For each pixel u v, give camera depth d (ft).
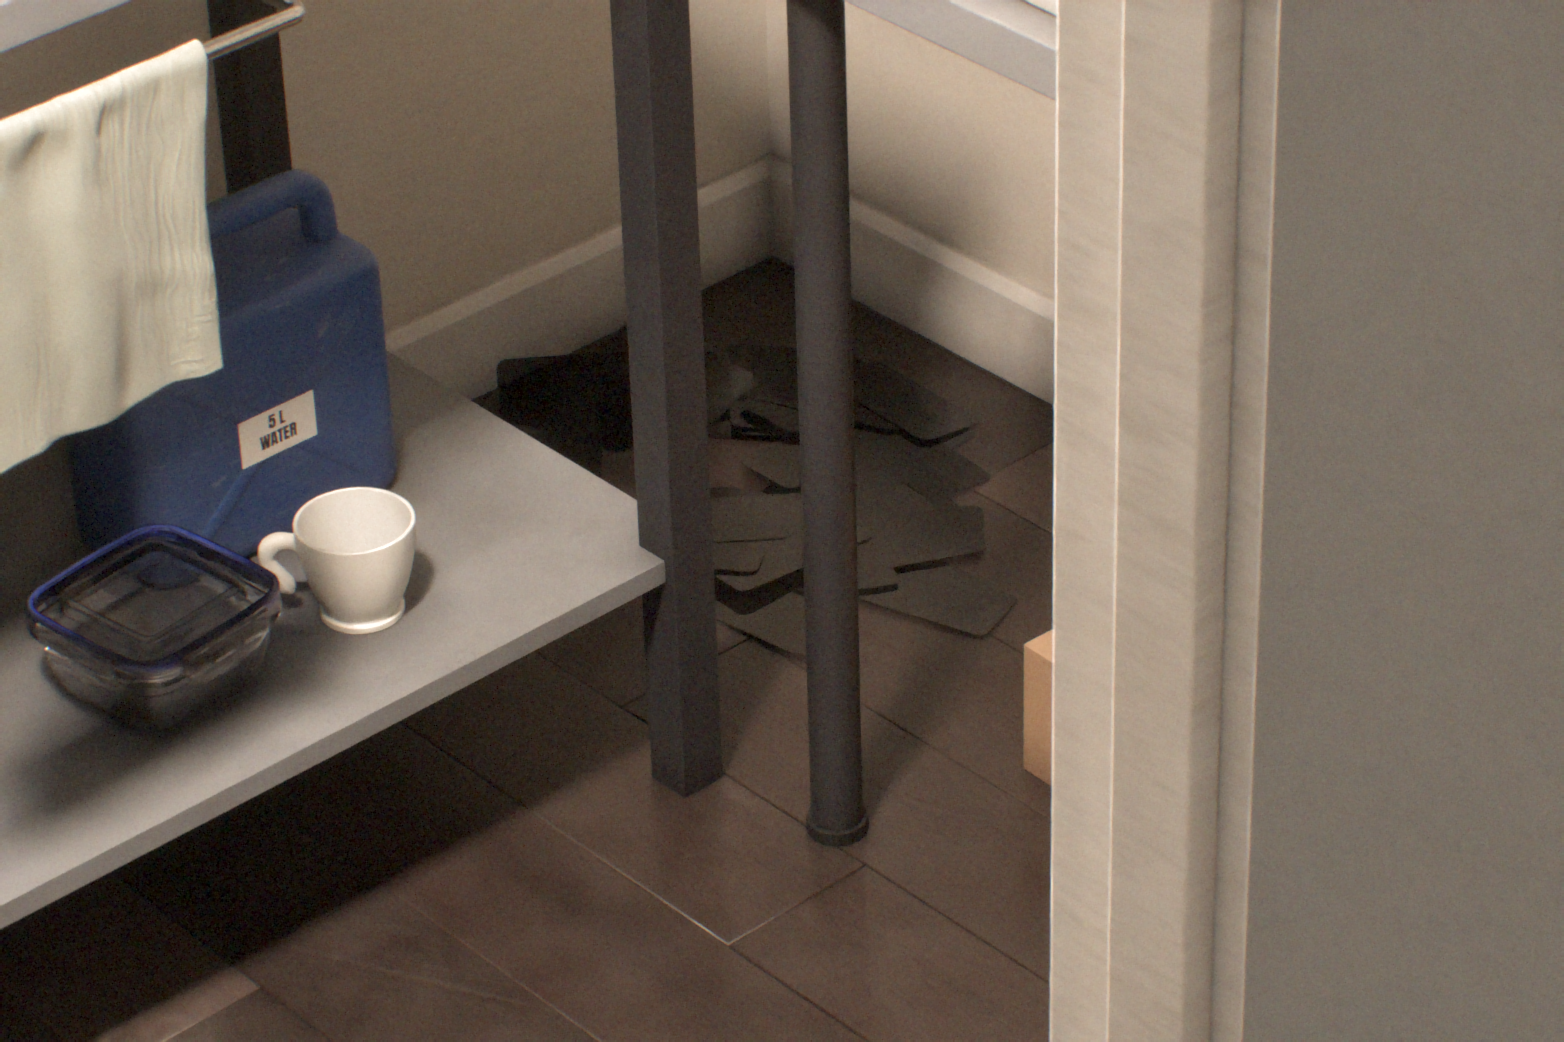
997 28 9.493
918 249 13.337
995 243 13.120
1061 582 3.912
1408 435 3.282
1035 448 12.951
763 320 13.584
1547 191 3.083
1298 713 3.500
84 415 9.330
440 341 13.068
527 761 11.765
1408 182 3.177
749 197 13.723
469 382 13.218
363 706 10.754
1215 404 3.629
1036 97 12.718
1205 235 3.530
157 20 11.931
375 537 11.113
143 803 10.457
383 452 11.443
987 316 13.209
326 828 11.548
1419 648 3.368
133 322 9.329
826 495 10.858
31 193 9.020
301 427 11.202
